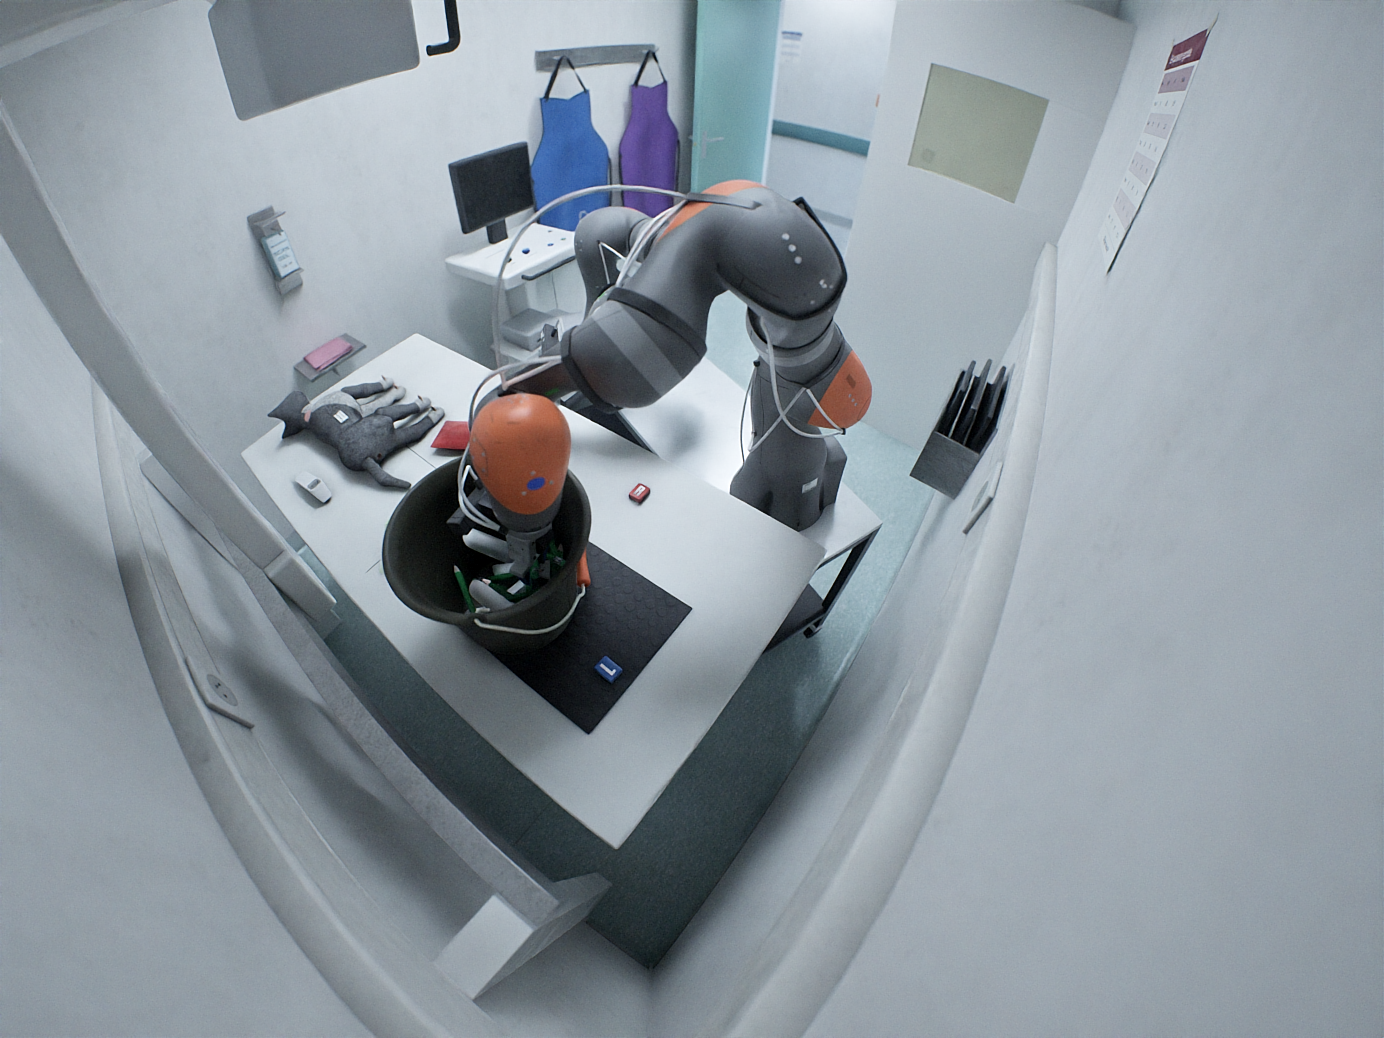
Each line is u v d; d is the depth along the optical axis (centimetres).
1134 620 22.5
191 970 15.6
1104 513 33.1
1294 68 10.9
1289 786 7.6
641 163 228.0
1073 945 12.7
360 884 37.4
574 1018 50.3
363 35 34.8
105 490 55.8
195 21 58.5
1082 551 34.5
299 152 109.8
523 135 173.3
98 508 50.6
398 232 157.0
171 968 14.3
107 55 46.1
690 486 107.2
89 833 16.4
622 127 211.3
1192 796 11.8
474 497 73.1
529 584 81.5
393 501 103.5
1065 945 13.1
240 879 27.9
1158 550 22.9
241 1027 14.9
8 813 11.1
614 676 79.8
